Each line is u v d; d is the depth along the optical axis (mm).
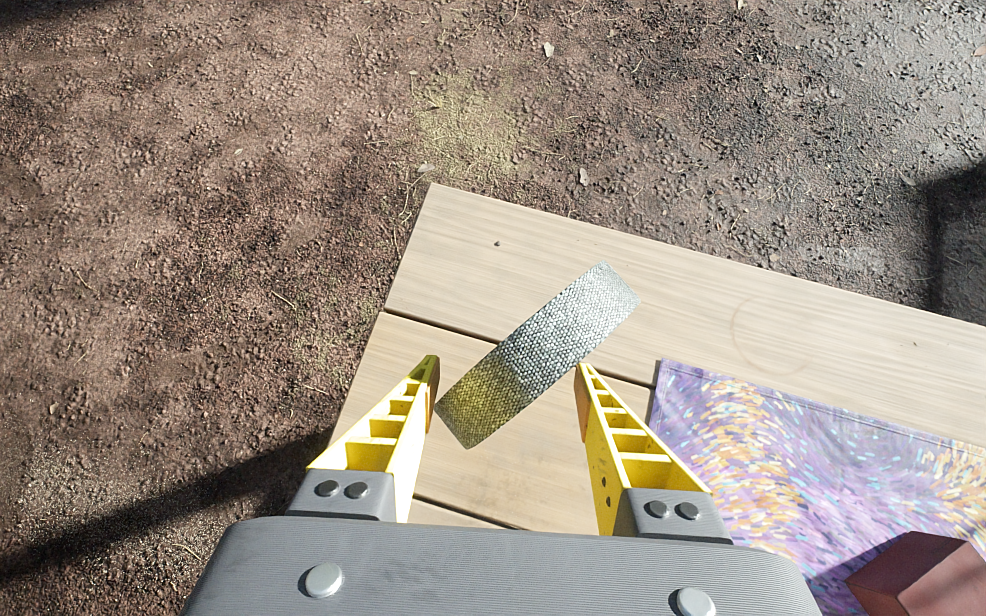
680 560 83
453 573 79
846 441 422
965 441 425
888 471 414
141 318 1284
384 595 75
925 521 402
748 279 472
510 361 147
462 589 77
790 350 450
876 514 404
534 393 145
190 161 1441
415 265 475
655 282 471
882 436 424
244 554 81
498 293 467
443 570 80
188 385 1230
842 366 445
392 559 81
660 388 436
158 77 1539
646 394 436
